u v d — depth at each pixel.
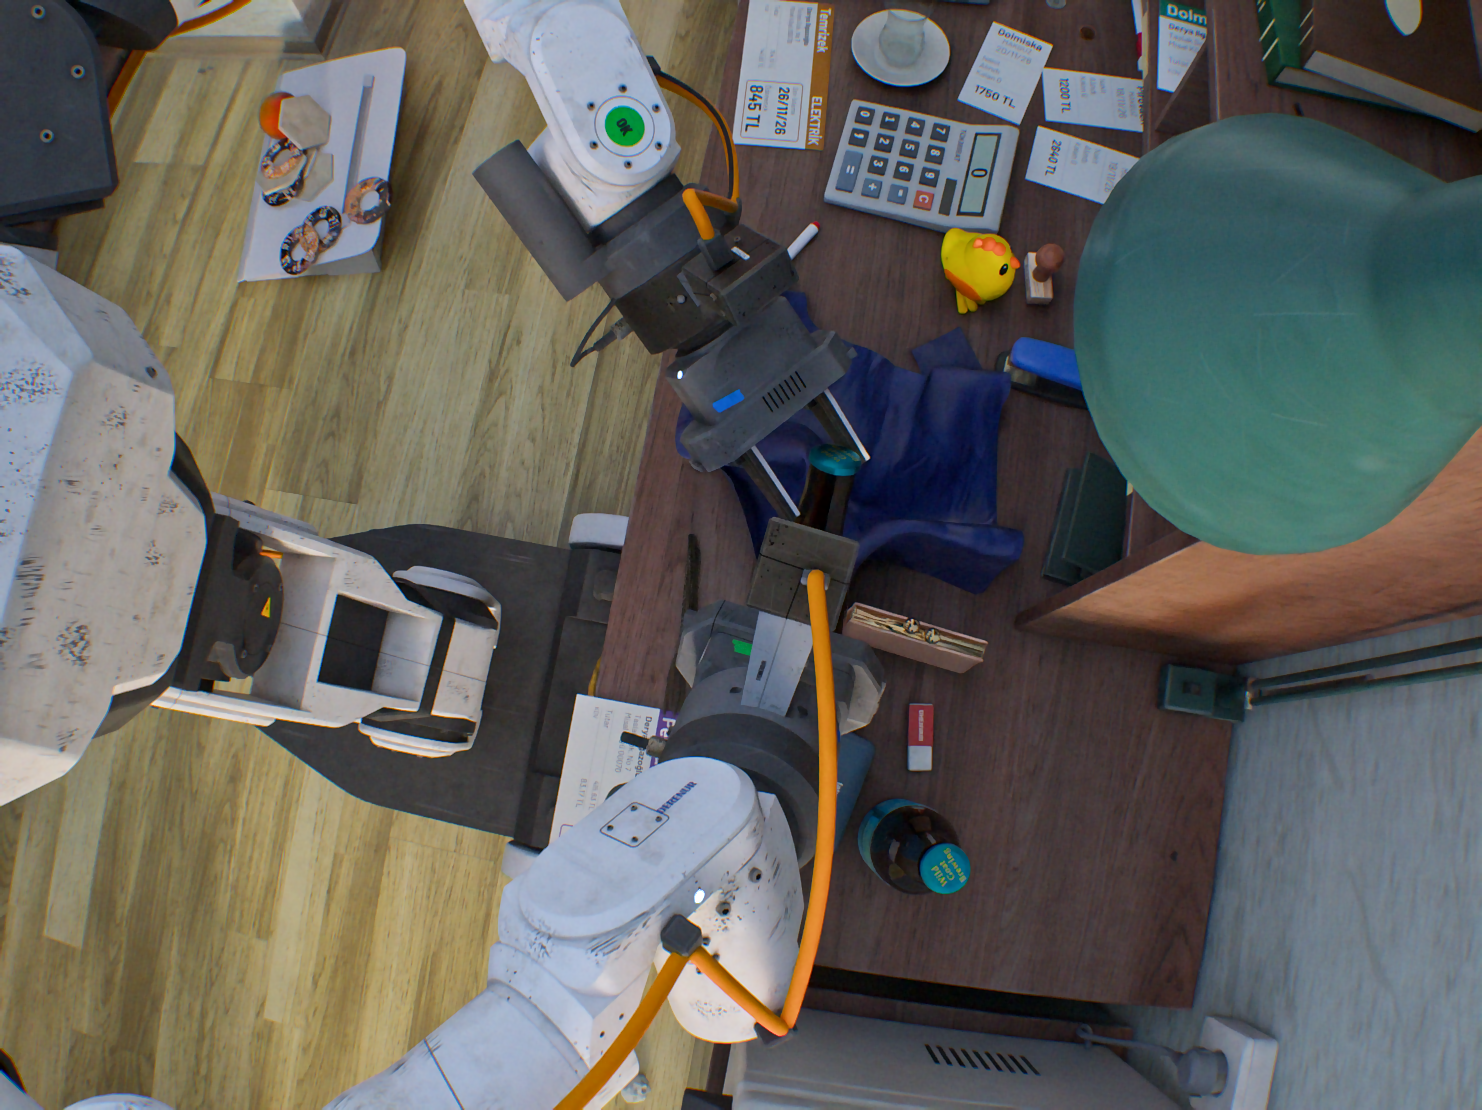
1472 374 0.176
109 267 1.887
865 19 1.062
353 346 1.827
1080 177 1.034
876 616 0.852
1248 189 0.225
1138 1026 0.997
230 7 0.558
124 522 0.475
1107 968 0.870
